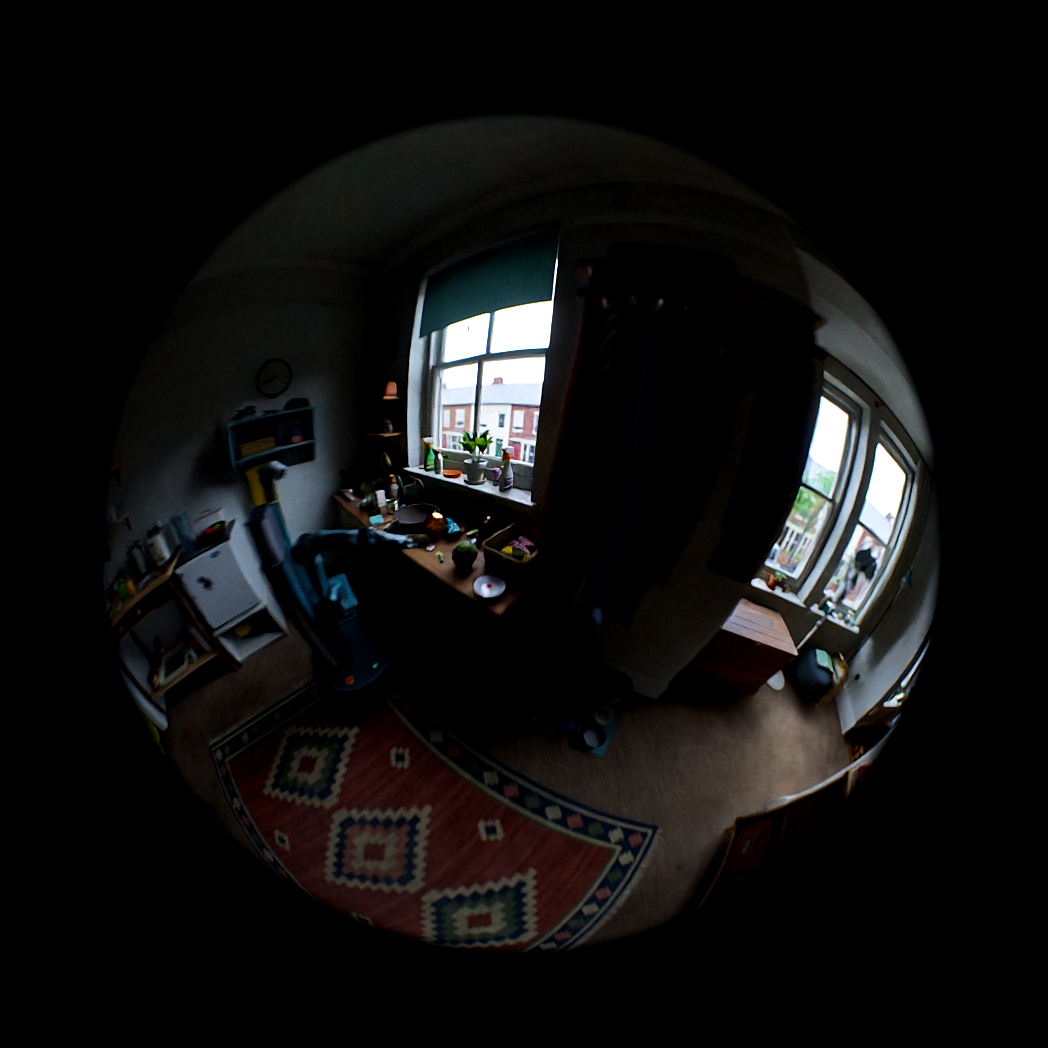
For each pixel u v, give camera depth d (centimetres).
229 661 49.0
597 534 53.7
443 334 108.9
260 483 84.2
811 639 73.7
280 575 47.3
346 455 146.1
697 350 16.0
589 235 34.2
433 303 85.5
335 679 70.1
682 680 106.5
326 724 61.6
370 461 168.2
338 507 144.2
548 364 71.5
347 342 101.5
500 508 111.5
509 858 25.5
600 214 24.2
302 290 45.5
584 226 31.8
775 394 19.4
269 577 43.9
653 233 22.7
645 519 30.3
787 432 20.6
